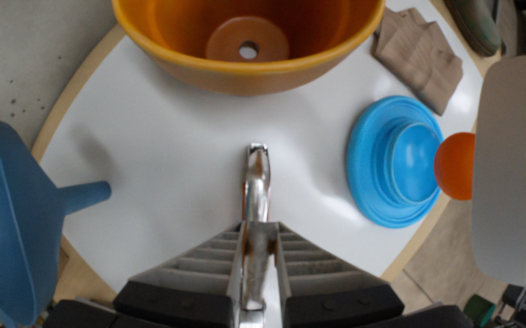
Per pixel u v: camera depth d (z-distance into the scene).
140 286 0.058
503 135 0.053
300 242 0.103
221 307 0.056
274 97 0.202
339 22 0.111
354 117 0.211
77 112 0.181
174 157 0.194
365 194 0.201
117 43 0.185
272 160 0.204
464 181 0.111
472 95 0.233
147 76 0.189
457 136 0.123
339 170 0.210
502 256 0.052
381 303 0.054
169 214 0.195
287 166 0.205
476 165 0.068
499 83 0.058
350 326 0.052
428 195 0.187
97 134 0.185
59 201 0.096
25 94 0.128
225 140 0.199
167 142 0.193
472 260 1.356
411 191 0.190
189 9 0.138
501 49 0.252
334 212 0.211
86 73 0.181
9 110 0.115
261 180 0.154
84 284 0.184
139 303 0.051
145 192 0.192
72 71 0.179
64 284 0.180
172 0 0.115
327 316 0.052
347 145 0.211
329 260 0.084
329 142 0.209
